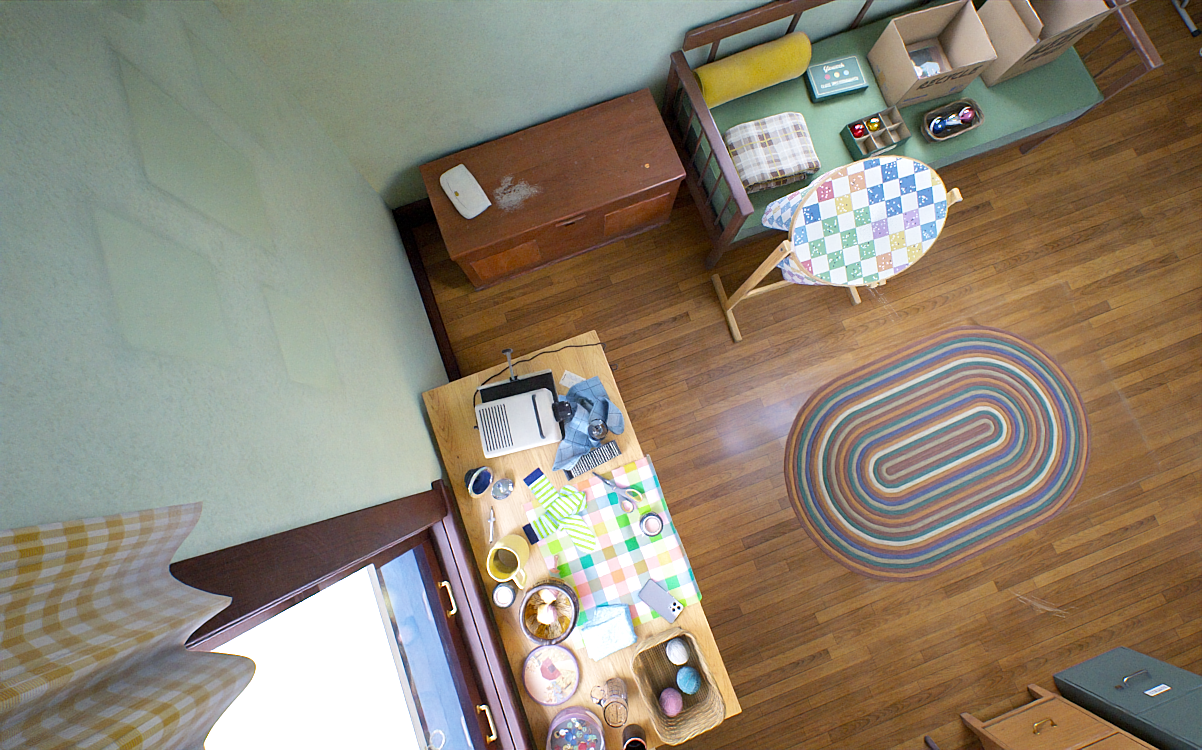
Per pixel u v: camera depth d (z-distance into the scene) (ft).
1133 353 8.272
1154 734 6.198
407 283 7.294
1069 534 7.852
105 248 2.219
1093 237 8.571
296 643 2.543
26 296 1.800
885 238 5.870
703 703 5.204
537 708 5.246
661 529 5.245
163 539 1.687
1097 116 8.904
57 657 1.289
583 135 6.992
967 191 8.703
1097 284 8.448
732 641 7.638
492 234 6.781
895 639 7.634
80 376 1.890
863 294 8.436
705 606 7.713
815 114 7.260
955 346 8.282
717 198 7.388
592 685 5.277
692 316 8.390
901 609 7.697
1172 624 7.652
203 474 2.298
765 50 6.794
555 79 6.581
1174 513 7.893
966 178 8.738
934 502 7.913
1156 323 8.346
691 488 7.976
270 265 3.591
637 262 8.533
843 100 7.284
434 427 5.682
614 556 5.462
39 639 1.302
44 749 1.196
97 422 1.889
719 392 8.200
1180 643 7.612
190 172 3.051
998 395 8.159
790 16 7.064
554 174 6.907
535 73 6.353
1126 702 6.613
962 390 8.186
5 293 1.733
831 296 8.433
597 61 6.544
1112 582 7.745
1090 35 9.142
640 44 6.531
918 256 5.970
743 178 6.835
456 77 5.960
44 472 1.648
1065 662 7.578
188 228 2.837
